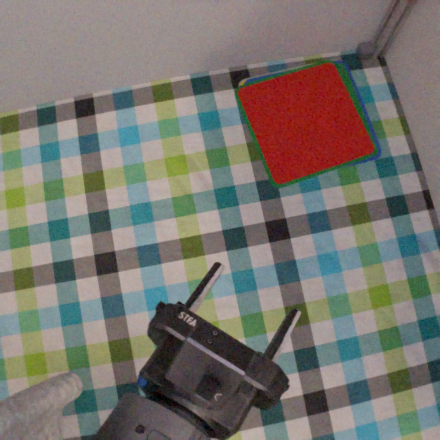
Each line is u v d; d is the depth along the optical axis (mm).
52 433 648
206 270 922
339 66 1023
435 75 842
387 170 972
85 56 877
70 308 904
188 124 993
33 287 913
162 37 872
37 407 574
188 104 1004
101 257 927
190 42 906
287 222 945
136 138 986
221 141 984
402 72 968
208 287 417
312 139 981
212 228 942
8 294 909
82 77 943
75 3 730
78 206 951
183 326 378
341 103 1001
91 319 899
